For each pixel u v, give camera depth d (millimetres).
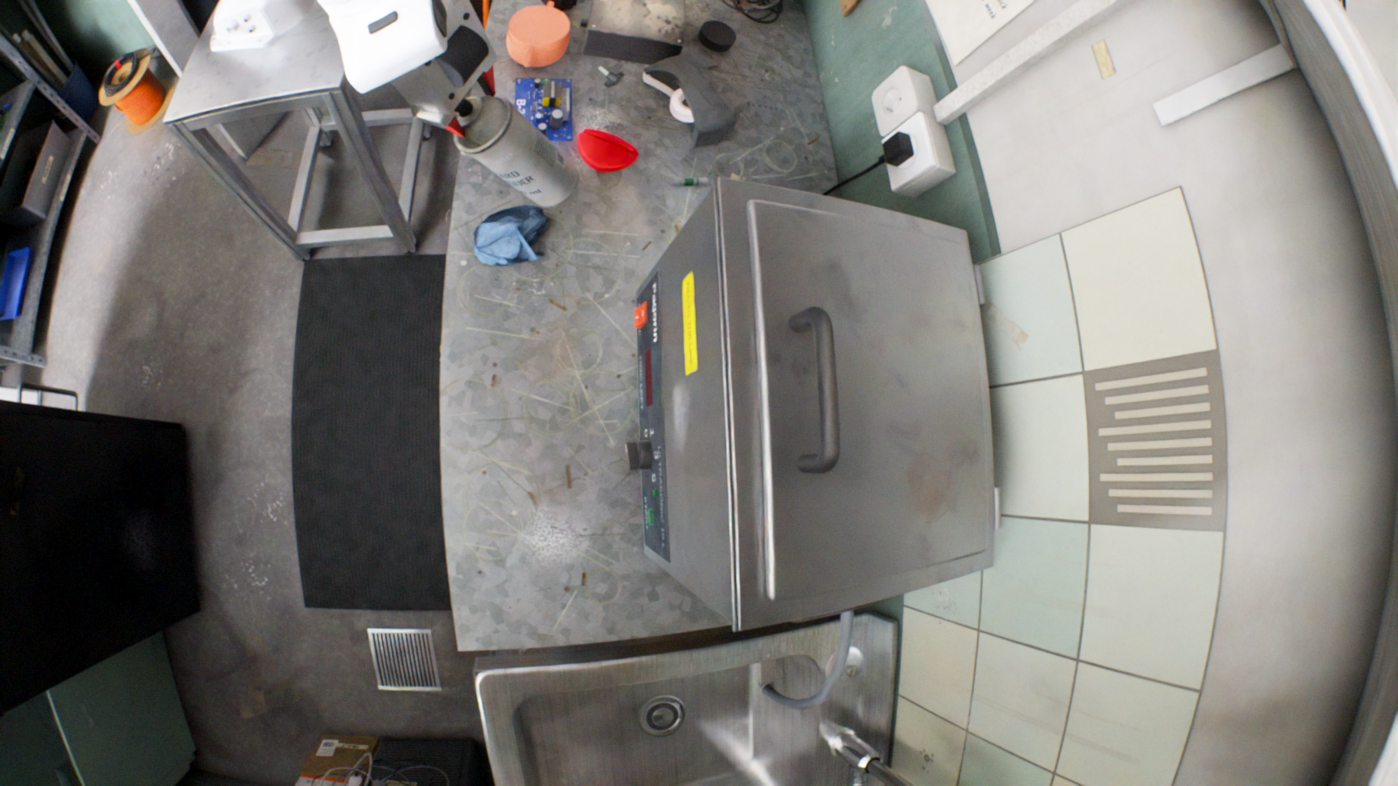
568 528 610
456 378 581
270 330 1161
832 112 787
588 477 623
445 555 1291
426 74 284
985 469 413
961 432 406
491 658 578
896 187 600
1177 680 268
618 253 659
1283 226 189
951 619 565
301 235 1089
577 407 626
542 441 609
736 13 767
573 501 615
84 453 561
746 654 648
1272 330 214
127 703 628
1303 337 187
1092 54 324
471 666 1279
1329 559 155
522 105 622
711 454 386
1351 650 114
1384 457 115
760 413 352
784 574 341
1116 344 365
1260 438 228
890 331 388
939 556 388
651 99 695
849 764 640
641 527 639
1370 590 111
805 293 365
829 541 354
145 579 735
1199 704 241
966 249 445
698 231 406
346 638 1164
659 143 692
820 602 359
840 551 356
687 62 660
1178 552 295
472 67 303
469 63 297
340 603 1169
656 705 819
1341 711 103
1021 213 461
